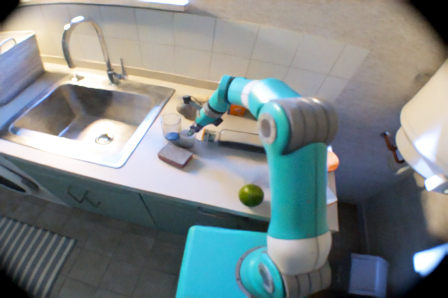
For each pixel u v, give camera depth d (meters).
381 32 0.646
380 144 1.078
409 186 1.201
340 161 1.266
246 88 0.378
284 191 0.295
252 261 0.432
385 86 0.808
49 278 1.113
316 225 0.294
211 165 0.720
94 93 0.974
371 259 1.080
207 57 0.873
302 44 0.746
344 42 0.707
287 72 0.855
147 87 0.965
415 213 1.090
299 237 0.296
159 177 0.672
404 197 1.213
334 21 0.659
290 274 0.317
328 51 0.744
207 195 0.647
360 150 1.150
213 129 0.833
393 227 1.218
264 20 0.711
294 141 0.263
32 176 0.970
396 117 0.916
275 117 0.271
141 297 1.128
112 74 0.902
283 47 0.772
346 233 1.496
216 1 0.687
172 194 0.638
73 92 0.990
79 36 0.891
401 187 1.264
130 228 1.388
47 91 0.892
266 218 0.630
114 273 1.196
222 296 0.453
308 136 0.264
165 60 0.924
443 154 0.543
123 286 1.155
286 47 0.769
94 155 0.699
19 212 1.353
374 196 1.495
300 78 0.864
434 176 0.624
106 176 0.655
